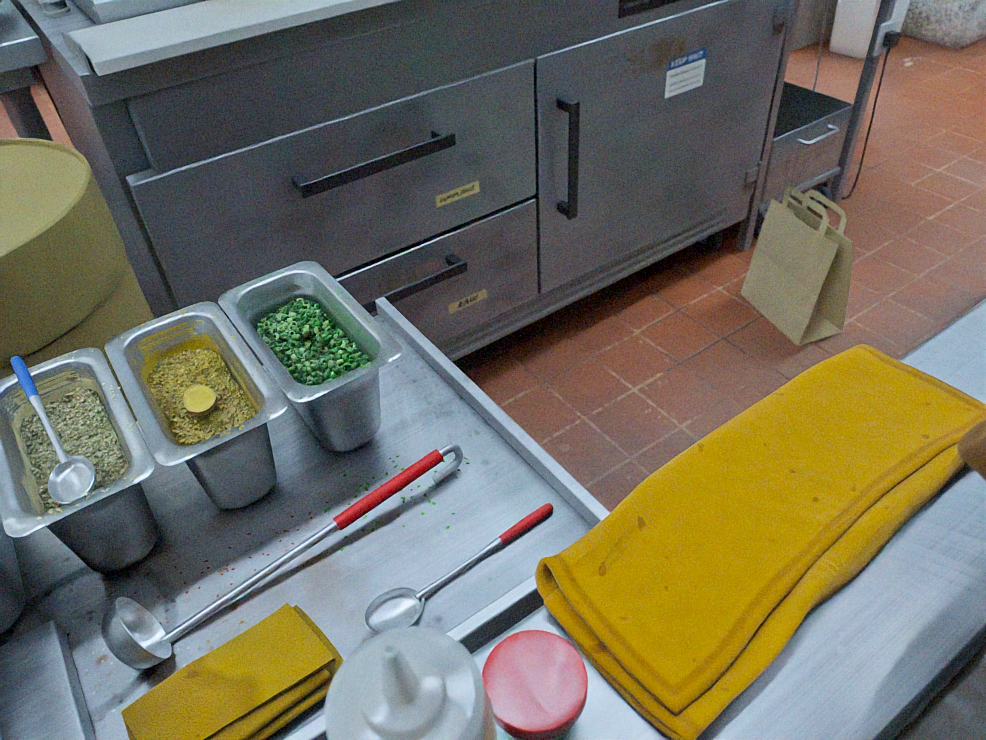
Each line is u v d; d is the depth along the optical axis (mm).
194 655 497
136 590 538
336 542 560
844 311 1861
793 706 410
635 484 1573
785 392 579
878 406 562
